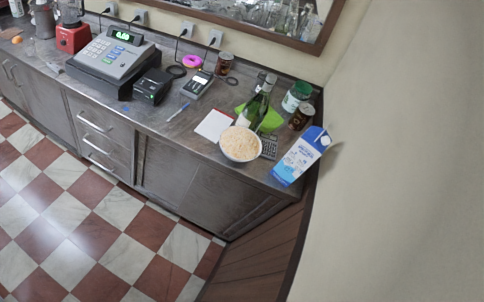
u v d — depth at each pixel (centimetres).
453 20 23.1
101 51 113.2
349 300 20.2
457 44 21.6
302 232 50.8
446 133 19.8
